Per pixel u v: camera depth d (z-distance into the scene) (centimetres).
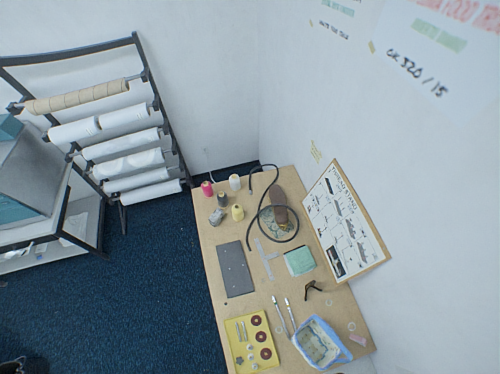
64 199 161.6
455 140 38.1
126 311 170.9
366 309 87.6
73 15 102.8
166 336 160.7
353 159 76.8
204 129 197.5
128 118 133.7
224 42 139.3
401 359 69.1
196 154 219.8
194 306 174.9
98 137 167.5
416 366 62.6
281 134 151.5
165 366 148.3
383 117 56.5
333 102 79.3
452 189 41.0
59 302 173.8
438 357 53.6
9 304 174.1
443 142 40.7
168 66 141.6
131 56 127.8
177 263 196.1
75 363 149.5
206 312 172.2
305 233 115.8
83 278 186.0
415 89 43.8
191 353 153.9
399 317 66.1
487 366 42.7
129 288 182.2
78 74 125.0
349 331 87.9
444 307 48.3
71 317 167.1
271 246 112.5
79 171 181.2
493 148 32.7
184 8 115.2
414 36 40.4
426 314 54.3
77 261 195.3
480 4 30.7
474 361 44.8
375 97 57.2
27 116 135.1
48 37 106.9
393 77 48.8
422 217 50.6
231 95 176.6
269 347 85.9
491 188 34.2
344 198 84.4
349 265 82.5
